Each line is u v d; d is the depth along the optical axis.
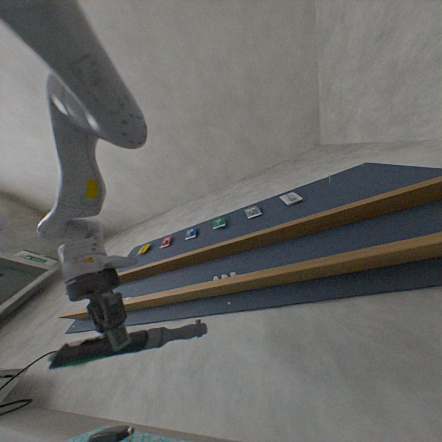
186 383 0.314
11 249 1.443
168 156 1.339
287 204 0.705
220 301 0.428
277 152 1.348
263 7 0.766
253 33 0.828
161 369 0.358
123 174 1.458
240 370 0.293
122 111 0.185
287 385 0.250
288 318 0.329
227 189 1.447
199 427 0.255
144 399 0.323
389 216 0.414
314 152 1.207
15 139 1.188
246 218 0.769
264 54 0.890
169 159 1.360
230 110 1.095
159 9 0.758
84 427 0.288
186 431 0.257
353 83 0.804
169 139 1.231
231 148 1.306
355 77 0.780
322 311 0.313
